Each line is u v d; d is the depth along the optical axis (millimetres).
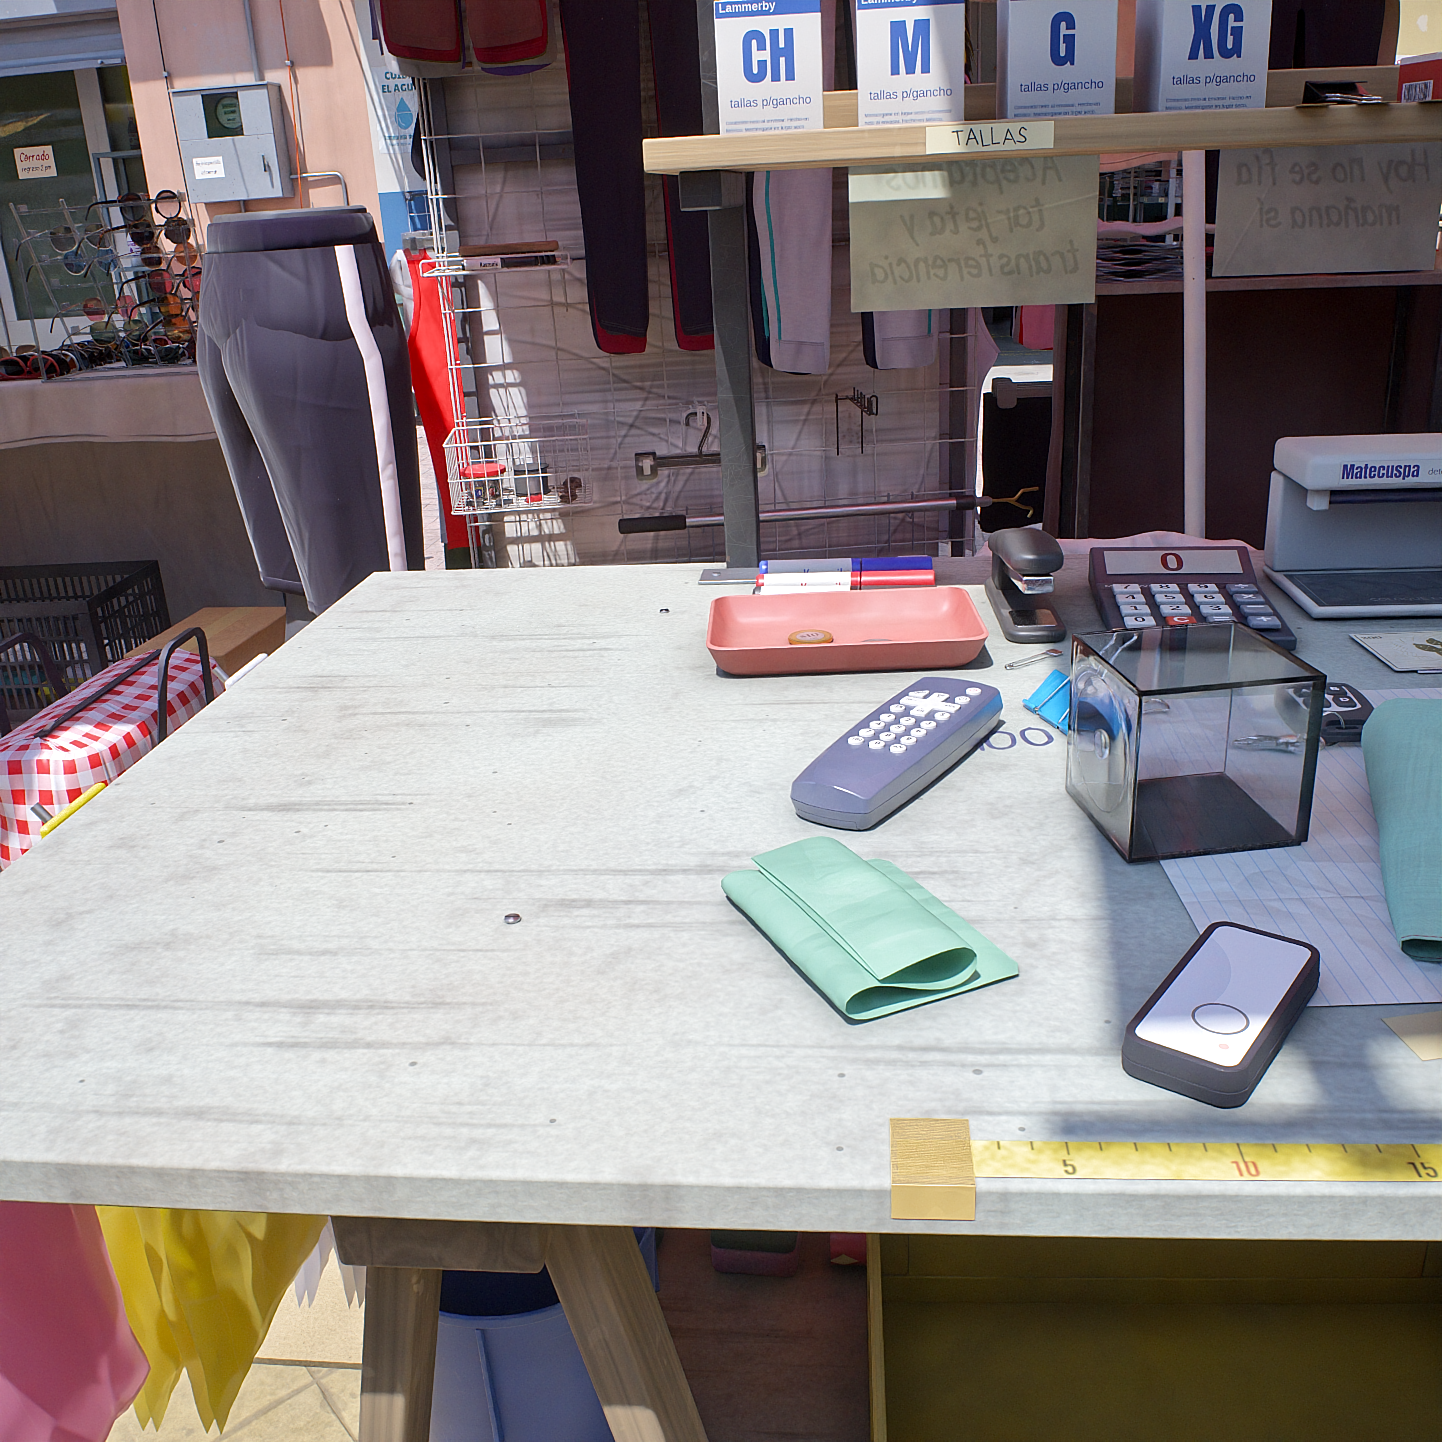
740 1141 405
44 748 1930
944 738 639
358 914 548
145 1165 408
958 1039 447
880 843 584
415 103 6838
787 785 646
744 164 755
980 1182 382
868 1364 922
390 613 958
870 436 2660
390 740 728
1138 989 469
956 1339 931
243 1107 432
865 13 765
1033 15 756
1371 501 853
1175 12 747
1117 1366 900
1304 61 2373
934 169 912
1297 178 891
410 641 893
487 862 586
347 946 525
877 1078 430
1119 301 2465
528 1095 431
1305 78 859
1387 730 607
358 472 1801
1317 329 2452
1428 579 876
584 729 728
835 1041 450
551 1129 414
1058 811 604
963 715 662
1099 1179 380
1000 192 913
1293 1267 930
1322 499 851
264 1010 485
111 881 587
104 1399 659
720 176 774
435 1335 554
